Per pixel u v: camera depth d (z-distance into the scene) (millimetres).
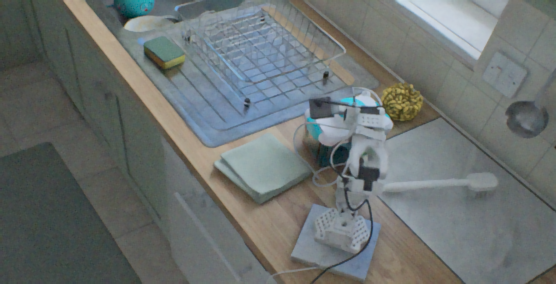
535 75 1185
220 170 1243
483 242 1197
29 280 1984
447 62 1372
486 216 1245
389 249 1164
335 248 1133
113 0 1831
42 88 2637
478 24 1408
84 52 1859
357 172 978
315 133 1239
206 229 1494
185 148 1295
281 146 1295
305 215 1201
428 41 1395
